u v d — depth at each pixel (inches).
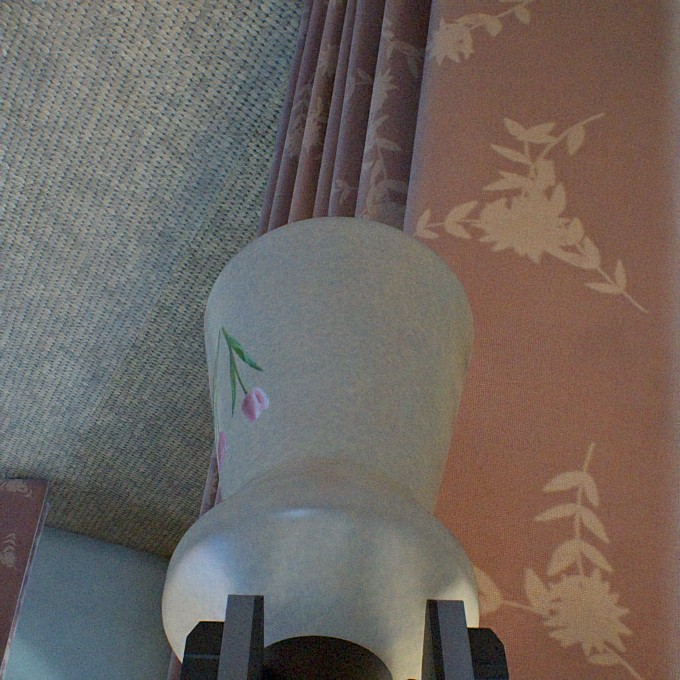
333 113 31.46
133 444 103.72
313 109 33.53
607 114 23.58
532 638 18.25
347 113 29.92
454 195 22.25
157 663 116.54
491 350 20.65
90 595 117.08
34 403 99.76
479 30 24.32
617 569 19.03
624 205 22.56
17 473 110.11
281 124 39.94
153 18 65.65
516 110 23.32
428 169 22.61
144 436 102.44
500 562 18.79
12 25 66.87
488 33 24.29
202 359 92.19
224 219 78.79
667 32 24.99
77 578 117.35
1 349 93.65
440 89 23.57
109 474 108.53
